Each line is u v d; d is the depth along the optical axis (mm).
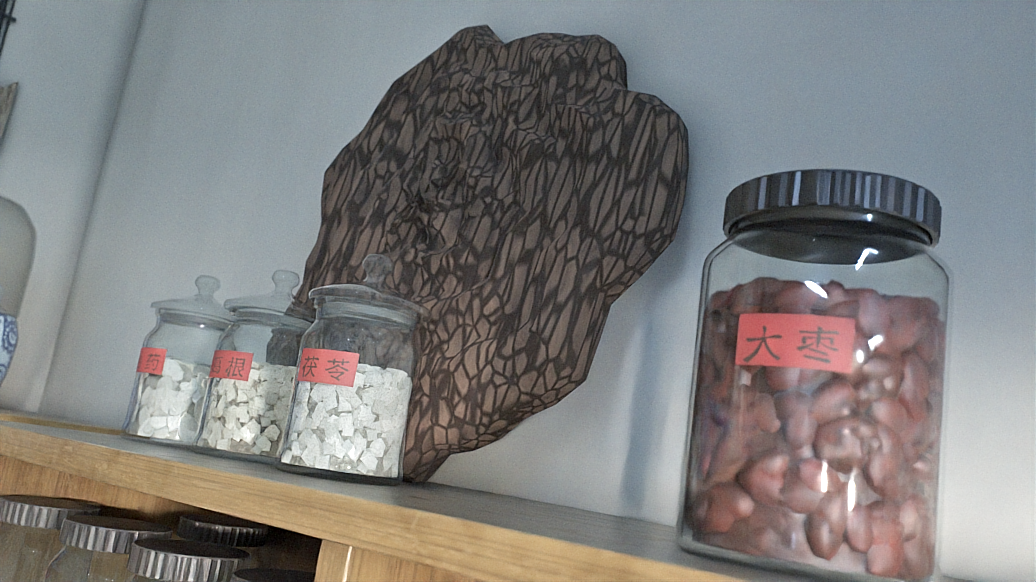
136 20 1829
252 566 1121
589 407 887
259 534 923
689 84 912
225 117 1505
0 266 1621
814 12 842
